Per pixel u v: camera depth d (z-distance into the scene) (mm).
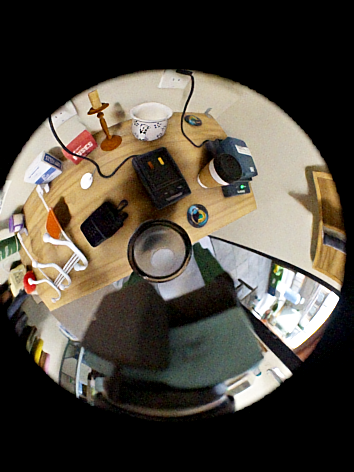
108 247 238
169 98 98
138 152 197
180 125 189
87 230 194
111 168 194
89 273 240
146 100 92
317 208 80
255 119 89
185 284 1332
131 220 237
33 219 148
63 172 154
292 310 3082
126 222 235
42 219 165
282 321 3143
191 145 215
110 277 256
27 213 129
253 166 173
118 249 245
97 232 201
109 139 152
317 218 91
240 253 1433
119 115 121
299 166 80
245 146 155
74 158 134
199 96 85
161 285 1262
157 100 101
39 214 156
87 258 231
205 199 261
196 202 258
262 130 108
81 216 204
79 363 381
